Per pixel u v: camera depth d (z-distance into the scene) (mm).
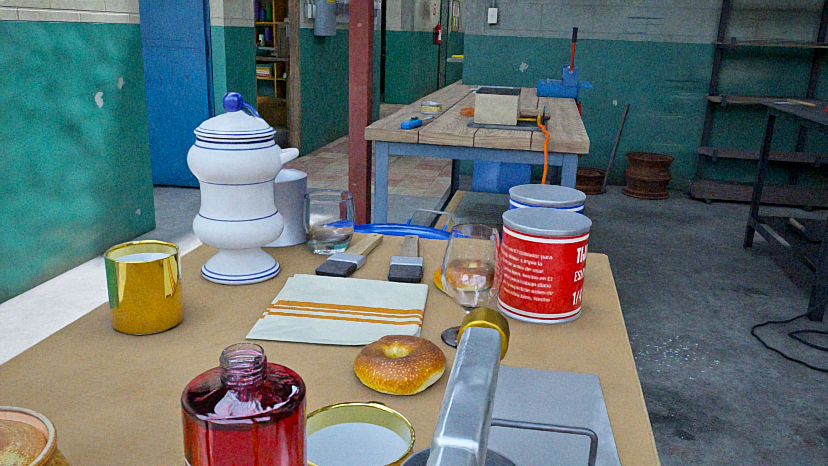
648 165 5136
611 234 4235
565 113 2755
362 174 2819
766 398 2350
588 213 4717
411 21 10822
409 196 5013
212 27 4657
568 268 837
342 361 740
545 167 2060
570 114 2726
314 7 6245
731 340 2796
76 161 3281
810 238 3496
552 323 853
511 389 690
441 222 3477
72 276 3227
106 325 806
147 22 4709
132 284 762
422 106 2588
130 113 3676
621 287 3343
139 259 831
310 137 6569
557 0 5327
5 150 2840
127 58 3608
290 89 6196
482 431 304
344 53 7426
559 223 850
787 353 2697
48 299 2955
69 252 3287
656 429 2139
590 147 5589
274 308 861
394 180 5525
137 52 3691
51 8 3030
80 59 3247
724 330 2890
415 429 619
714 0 5127
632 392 697
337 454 495
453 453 285
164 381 685
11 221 2906
